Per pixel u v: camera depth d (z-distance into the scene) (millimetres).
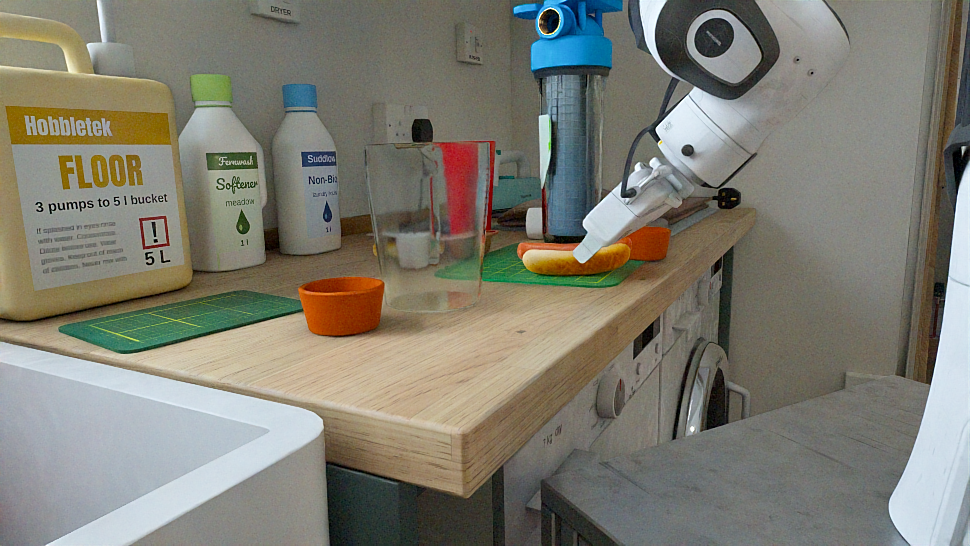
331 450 378
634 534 358
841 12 1381
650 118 1610
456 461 335
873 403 531
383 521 368
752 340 1586
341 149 1183
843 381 1505
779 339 1556
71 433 437
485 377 408
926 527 329
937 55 1307
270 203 1042
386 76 1286
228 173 809
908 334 1426
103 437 419
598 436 770
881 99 1374
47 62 737
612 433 818
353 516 379
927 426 349
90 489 437
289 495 312
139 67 833
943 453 322
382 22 1263
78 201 598
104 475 426
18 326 567
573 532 392
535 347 468
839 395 550
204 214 802
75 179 594
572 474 426
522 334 503
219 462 302
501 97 1727
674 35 554
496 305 601
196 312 590
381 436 357
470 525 480
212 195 798
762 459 440
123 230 637
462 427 334
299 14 1037
